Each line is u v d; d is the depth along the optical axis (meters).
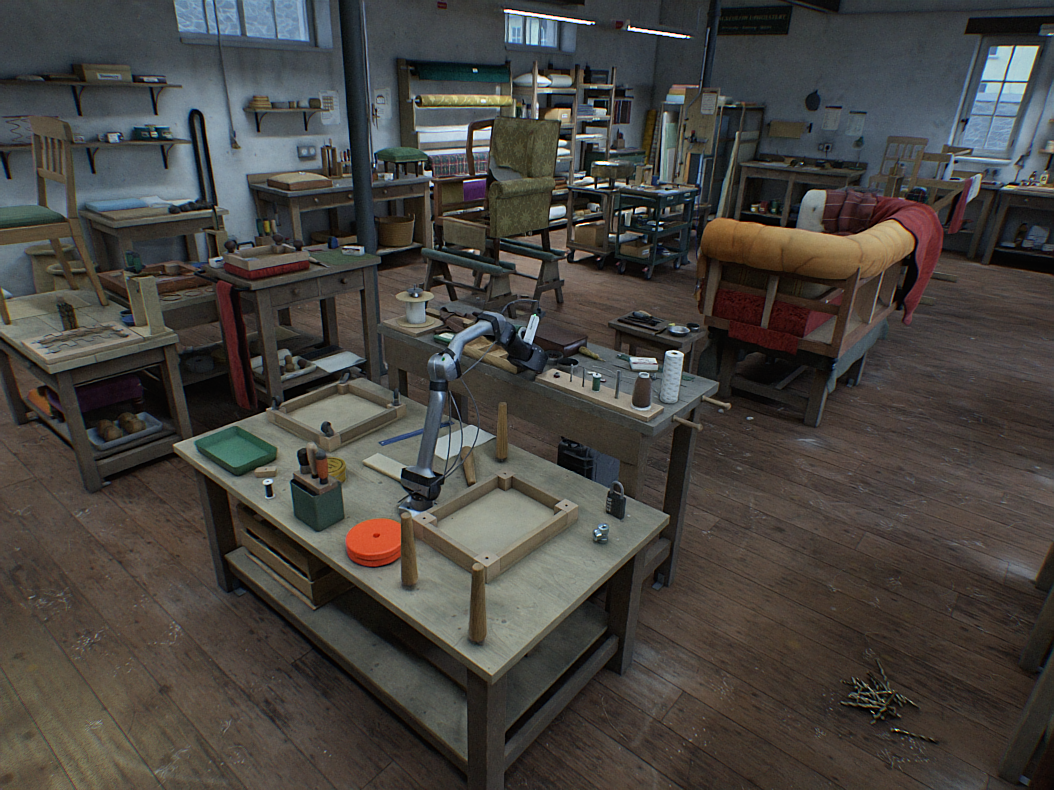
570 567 1.800
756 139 9.576
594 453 2.903
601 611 2.272
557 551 1.859
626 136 10.330
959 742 2.066
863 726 2.104
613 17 9.242
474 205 8.223
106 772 1.886
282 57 5.873
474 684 1.592
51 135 3.254
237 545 2.547
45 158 3.357
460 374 1.914
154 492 3.124
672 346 3.669
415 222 7.337
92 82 4.652
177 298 3.644
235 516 2.976
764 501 3.226
